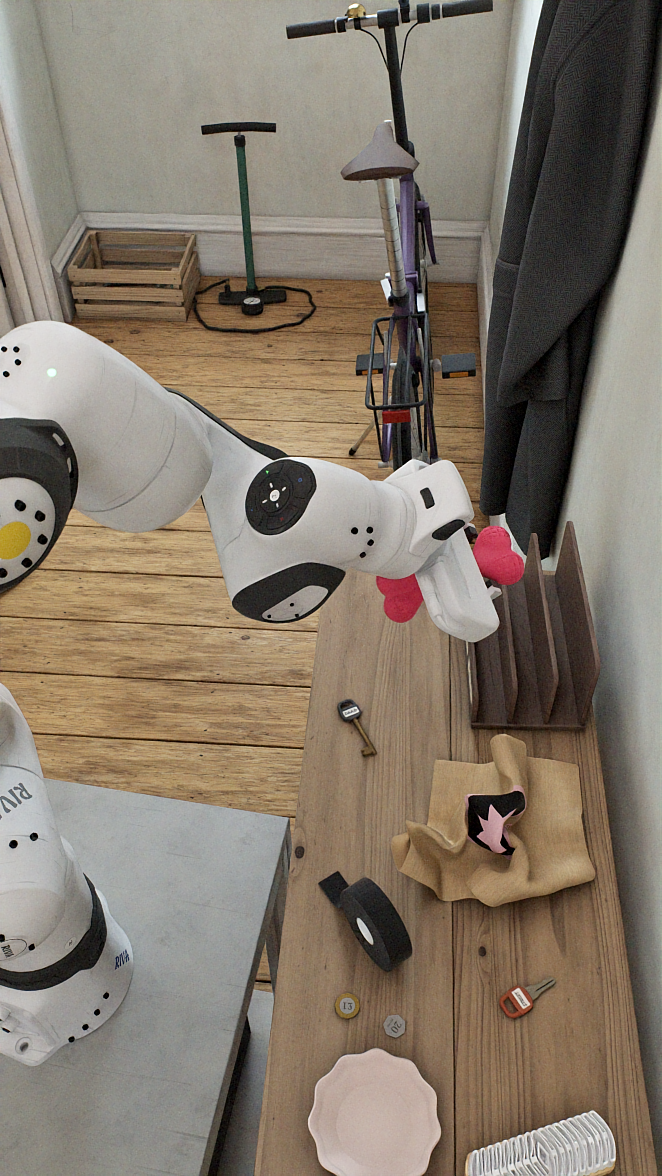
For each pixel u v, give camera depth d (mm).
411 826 943
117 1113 925
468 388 2989
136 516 689
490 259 3113
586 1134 796
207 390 2994
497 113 3046
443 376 2389
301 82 3022
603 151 1196
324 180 3241
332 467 832
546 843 1012
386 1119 829
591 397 1389
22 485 525
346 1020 891
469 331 3220
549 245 1278
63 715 2126
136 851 1119
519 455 1615
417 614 1245
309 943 942
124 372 633
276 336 3209
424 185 3228
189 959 1030
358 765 1085
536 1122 830
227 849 1120
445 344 3166
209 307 3344
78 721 2114
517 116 2569
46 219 3087
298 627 2302
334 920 958
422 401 2006
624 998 903
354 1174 794
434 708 1140
